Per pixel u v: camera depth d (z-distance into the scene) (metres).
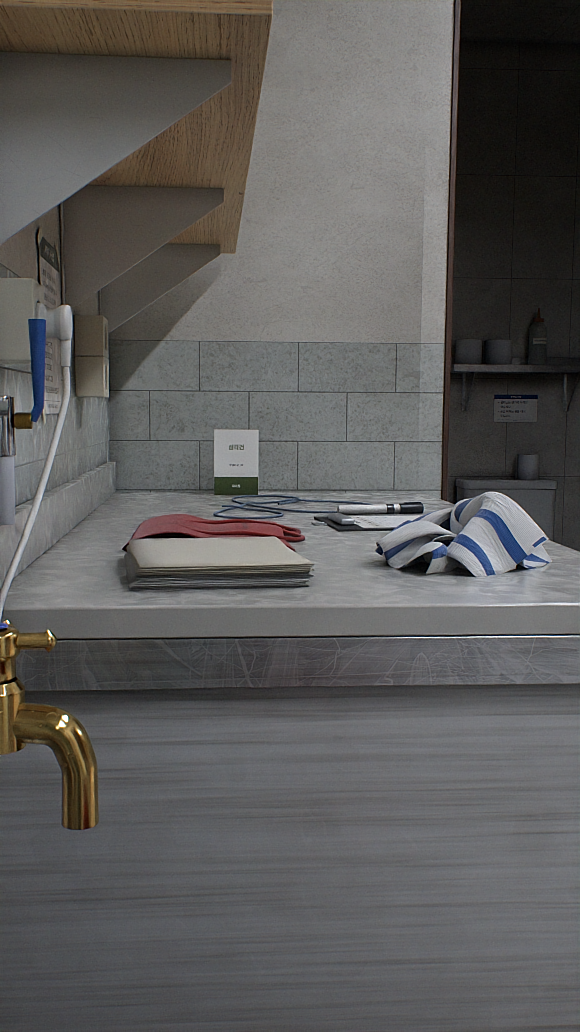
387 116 1.976
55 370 1.286
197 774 0.860
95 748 0.851
